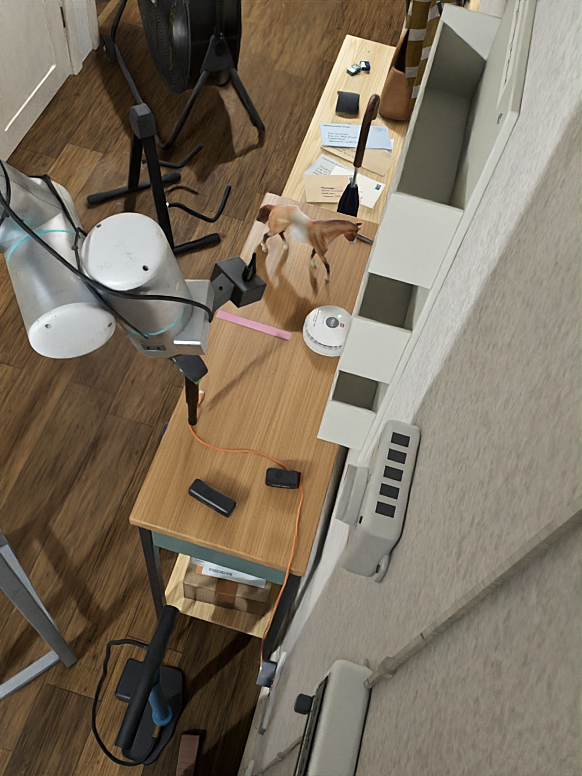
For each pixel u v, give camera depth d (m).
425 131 0.713
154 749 1.675
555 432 0.215
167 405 2.173
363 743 0.370
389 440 0.469
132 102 2.881
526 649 0.188
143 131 2.163
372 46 2.462
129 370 2.224
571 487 0.190
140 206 2.589
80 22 2.867
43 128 2.750
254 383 1.295
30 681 1.736
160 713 1.560
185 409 1.253
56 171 2.638
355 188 1.795
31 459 2.037
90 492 2.003
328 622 0.738
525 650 0.189
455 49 0.711
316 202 2.040
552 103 0.363
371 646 0.432
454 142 0.708
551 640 0.174
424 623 0.312
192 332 0.894
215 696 1.761
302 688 0.816
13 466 2.020
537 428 0.233
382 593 0.448
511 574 0.209
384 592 0.442
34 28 2.570
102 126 2.790
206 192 2.660
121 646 1.799
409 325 0.711
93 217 2.539
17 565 1.745
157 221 2.560
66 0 2.679
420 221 0.551
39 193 0.811
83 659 1.774
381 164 2.145
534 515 0.212
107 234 0.785
